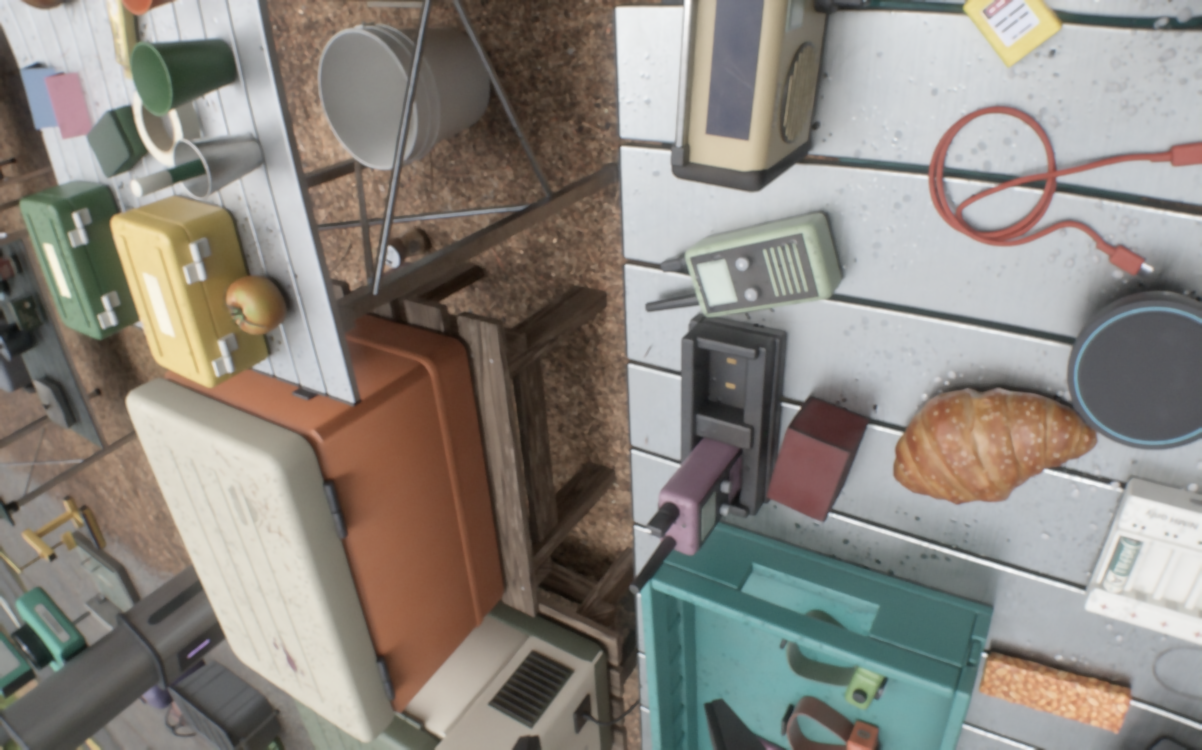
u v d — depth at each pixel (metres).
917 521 0.618
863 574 0.661
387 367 1.225
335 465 1.106
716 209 0.585
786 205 0.554
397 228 1.848
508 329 1.372
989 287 0.505
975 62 0.447
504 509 1.496
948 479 0.529
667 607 0.737
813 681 0.717
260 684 4.196
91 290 1.046
